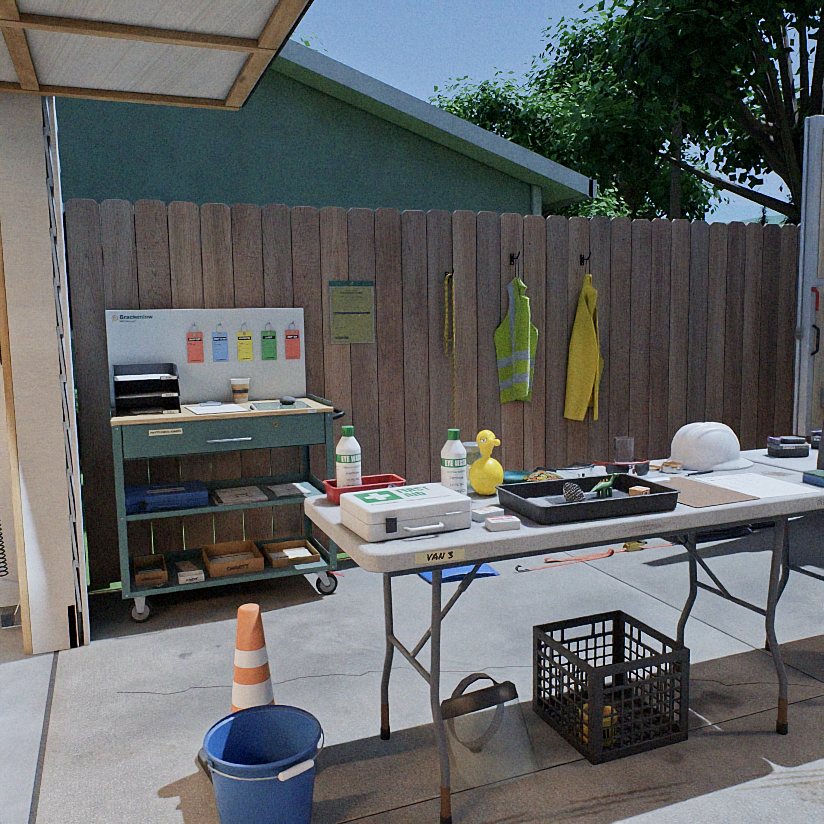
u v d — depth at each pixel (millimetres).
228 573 3397
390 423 4035
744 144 13747
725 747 2219
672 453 2569
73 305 3424
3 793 2061
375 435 4011
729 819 1905
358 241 3876
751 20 8747
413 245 3987
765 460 2627
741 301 4822
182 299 3592
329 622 3181
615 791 2024
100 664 2828
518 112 24572
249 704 2101
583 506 1891
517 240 4206
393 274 3962
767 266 4873
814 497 2130
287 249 3749
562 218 4294
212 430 3201
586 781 2069
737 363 4859
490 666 2757
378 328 3960
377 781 2086
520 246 4216
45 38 2245
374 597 3455
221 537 3766
